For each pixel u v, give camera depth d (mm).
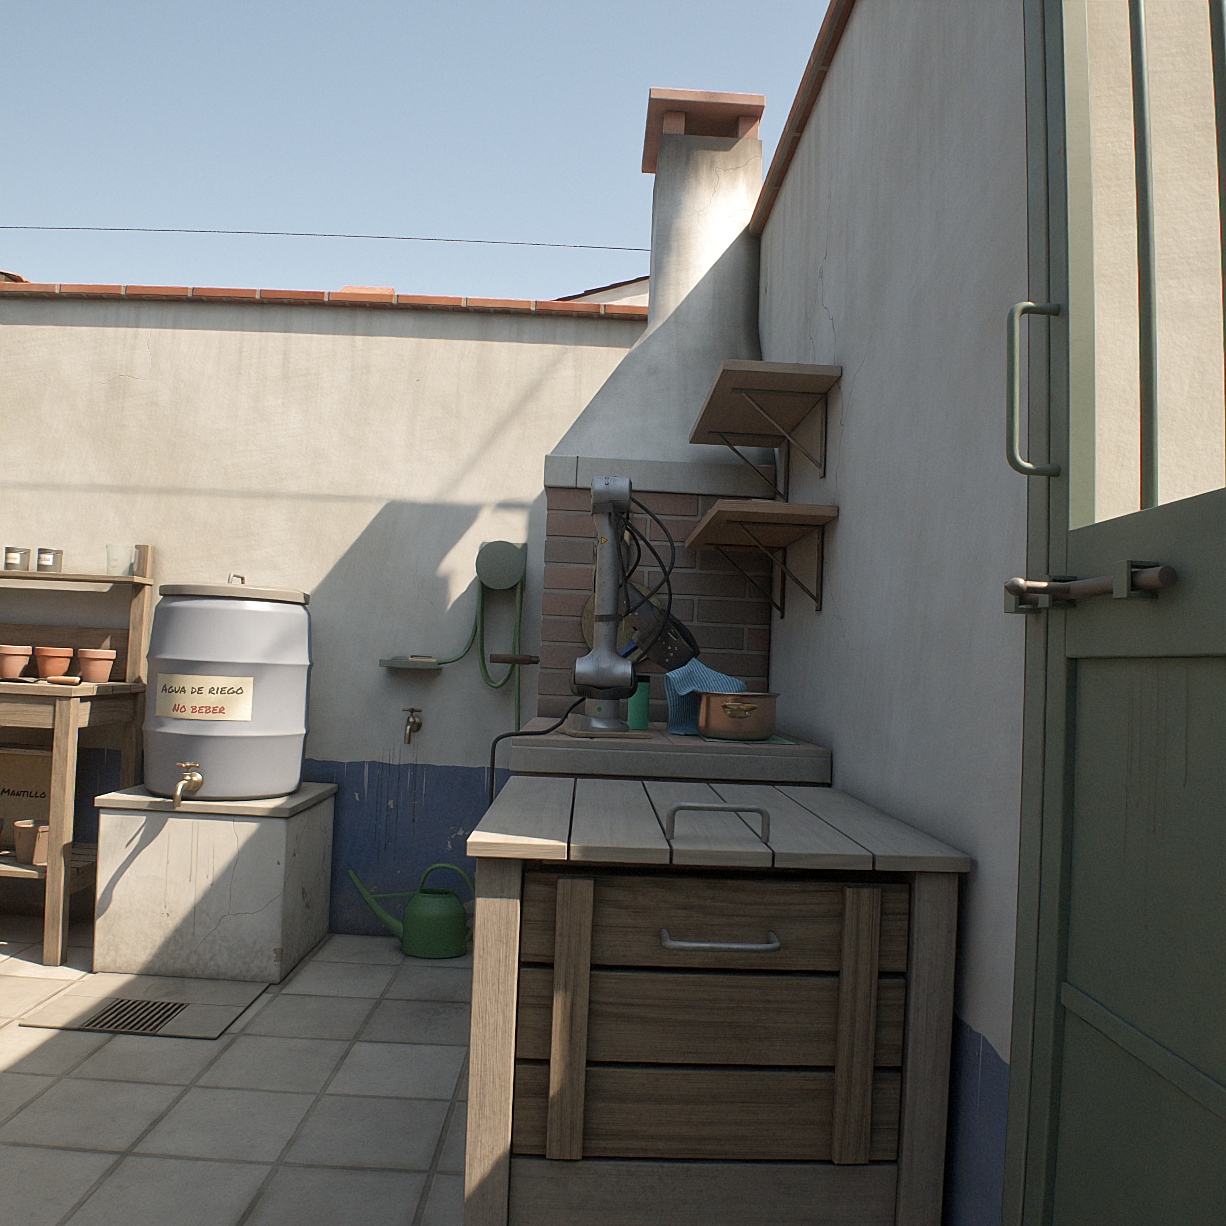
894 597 1342
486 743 3260
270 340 3309
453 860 3235
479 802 3249
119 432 3275
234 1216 1540
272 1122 1877
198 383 3293
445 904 3028
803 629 1913
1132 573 711
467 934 3061
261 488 3281
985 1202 931
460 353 3329
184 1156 1719
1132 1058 719
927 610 1206
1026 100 957
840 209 1737
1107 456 939
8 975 2588
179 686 2711
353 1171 1712
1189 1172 636
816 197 1944
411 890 3225
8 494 3250
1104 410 941
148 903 2669
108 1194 1571
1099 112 959
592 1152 1005
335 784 3206
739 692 1815
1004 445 992
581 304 3317
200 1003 2470
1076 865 827
